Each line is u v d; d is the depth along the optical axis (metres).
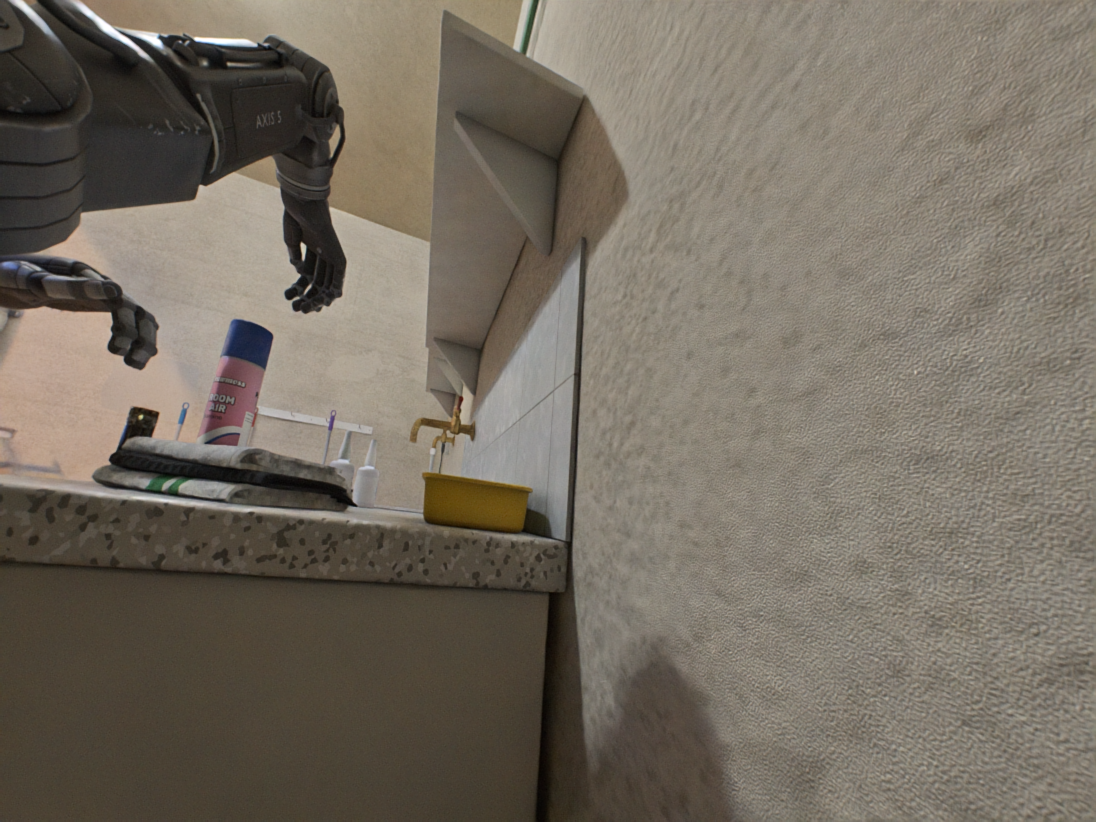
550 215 0.545
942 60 0.115
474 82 0.483
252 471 0.299
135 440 0.334
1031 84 0.096
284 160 0.384
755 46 0.196
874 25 0.137
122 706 0.220
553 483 0.380
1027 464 0.088
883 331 0.121
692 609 0.183
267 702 0.244
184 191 0.238
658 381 0.238
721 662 0.163
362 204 2.825
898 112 0.125
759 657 0.146
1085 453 0.081
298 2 1.703
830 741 0.119
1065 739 0.078
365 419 2.696
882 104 0.131
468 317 1.066
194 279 2.469
